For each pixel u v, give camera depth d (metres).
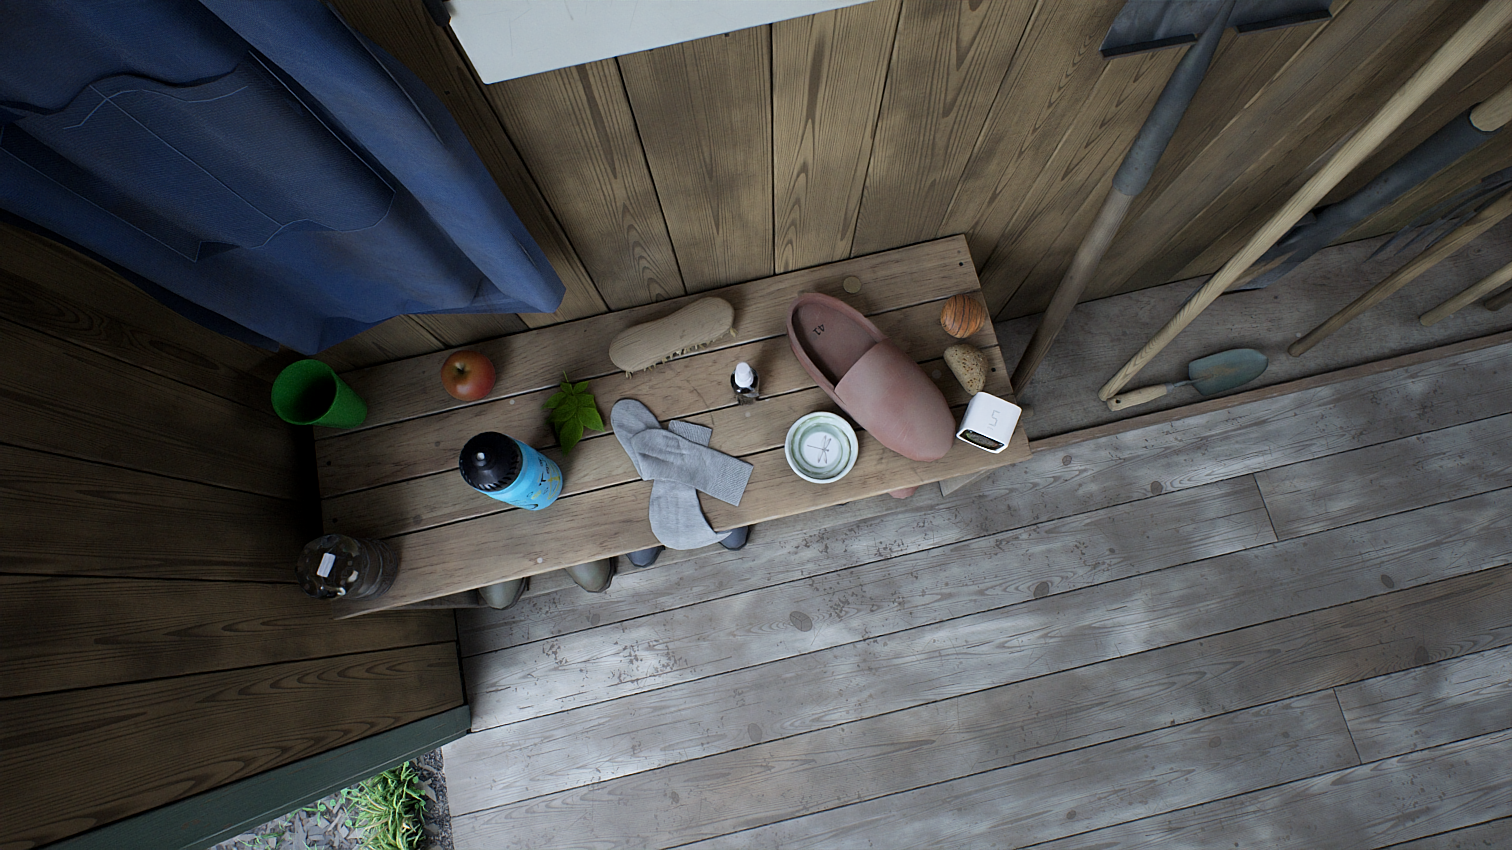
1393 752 1.383
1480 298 1.539
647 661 1.447
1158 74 0.808
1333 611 1.437
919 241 1.084
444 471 1.031
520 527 1.005
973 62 0.717
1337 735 1.391
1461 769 1.374
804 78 0.684
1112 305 1.555
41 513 0.673
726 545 1.367
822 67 0.675
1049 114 0.836
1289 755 1.386
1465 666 1.411
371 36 0.534
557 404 1.033
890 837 1.372
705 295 1.068
